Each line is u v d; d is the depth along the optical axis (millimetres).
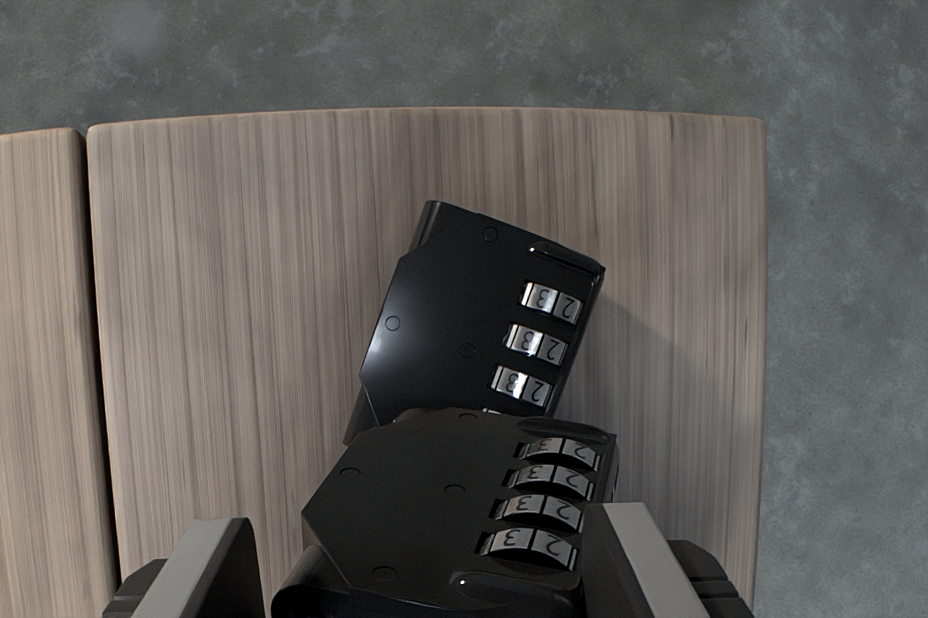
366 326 194
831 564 1012
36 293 189
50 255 187
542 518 123
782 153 889
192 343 194
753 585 214
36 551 204
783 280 925
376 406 185
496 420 149
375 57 852
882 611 1031
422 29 846
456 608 109
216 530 107
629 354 198
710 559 99
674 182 188
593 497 129
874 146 888
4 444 197
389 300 179
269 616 210
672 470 205
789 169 894
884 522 1002
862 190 901
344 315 193
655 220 190
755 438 204
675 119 185
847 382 957
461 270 178
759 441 205
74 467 199
